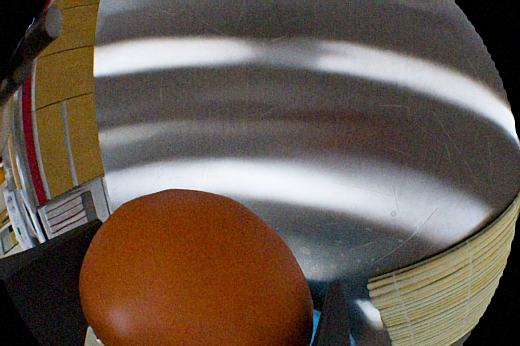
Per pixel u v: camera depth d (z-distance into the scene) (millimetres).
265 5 115
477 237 91
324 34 108
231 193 174
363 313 154
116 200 268
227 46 136
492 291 78
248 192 166
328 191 138
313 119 128
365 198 128
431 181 106
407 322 129
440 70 84
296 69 122
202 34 140
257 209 167
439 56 82
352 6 95
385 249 131
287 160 144
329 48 110
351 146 123
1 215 4140
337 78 114
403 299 121
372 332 156
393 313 132
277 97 133
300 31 113
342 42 105
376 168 120
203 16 135
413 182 111
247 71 136
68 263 55
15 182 1229
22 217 1438
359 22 97
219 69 144
